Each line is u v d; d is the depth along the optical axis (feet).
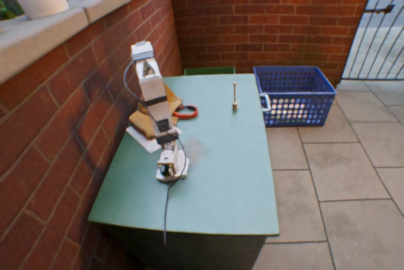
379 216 3.152
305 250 2.967
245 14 4.740
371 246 2.846
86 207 1.843
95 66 2.002
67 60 1.594
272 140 4.742
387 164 3.871
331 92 4.420
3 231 1.061
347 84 6.141
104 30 2.110
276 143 4.665
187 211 1.689
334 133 4.686
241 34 5.102
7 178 1.091
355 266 2.688
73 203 1.667
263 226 1.529
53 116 1.470
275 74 5.768
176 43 5.316
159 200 1.785
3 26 1.424
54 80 1.465
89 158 1.935
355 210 3.295
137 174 2.008
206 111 2.603
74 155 1.717
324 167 4.047
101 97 2.140
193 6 4.726
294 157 4.328
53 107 1.468
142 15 3.099
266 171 1.892
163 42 4.232
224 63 5.717
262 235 1.490
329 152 4.304
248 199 1.712
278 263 2.892
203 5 4.691
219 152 2.113
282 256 2.959
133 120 2.380
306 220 3.322
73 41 1.646
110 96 2.321
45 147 1.389
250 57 5.511
